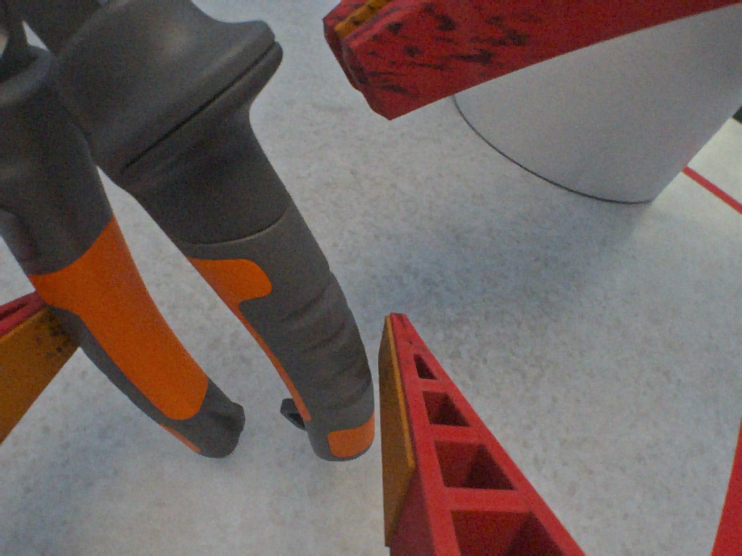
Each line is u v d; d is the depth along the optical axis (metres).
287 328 0.077
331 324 0.081
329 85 0.341
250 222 0.062
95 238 0.072
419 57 0.060
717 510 0.176
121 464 0.149
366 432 0.117
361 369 0.096
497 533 0.055
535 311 0.232
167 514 0.142
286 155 0.274
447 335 0.212
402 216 0.258
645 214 0.316
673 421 0.204
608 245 0.281
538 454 0.181
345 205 0.255
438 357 0.203
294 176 0.263
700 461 0.191
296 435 0.169
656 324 0.244
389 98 0.065
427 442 0.063
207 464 0.155
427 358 0.088
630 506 0.172
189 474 0.152
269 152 0.273
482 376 0.201
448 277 0.235
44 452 0.145
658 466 0.186
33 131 0.053
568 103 0.264
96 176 0.069
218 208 0.059
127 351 0.090
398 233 0.249
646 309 0.250
